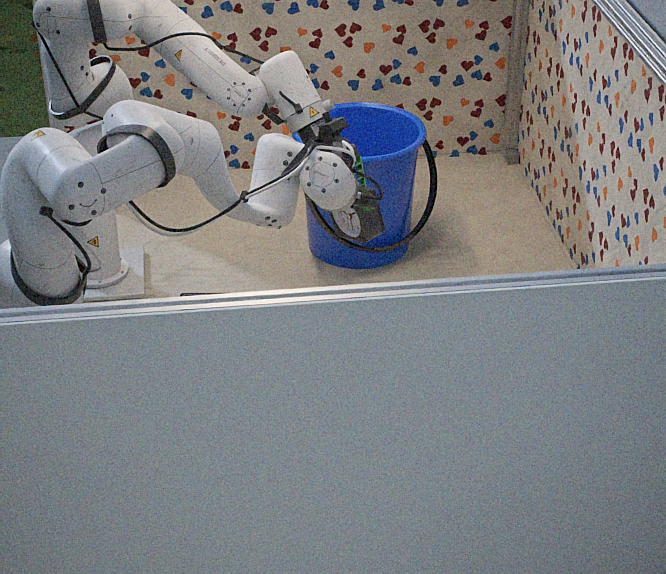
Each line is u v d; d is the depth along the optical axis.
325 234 2.653
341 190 1.940
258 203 1.946
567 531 1.708
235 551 1.651
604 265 2.493
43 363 1.453
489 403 1.569
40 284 1.826
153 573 1.654
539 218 2.857
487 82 3.015
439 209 2.892
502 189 2.972
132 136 1.722
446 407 1.564
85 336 1.441
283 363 1.496
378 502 1.636
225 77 2.198
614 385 1.578
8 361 1.446
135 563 1.641
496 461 1.623
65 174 1.693
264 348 1.481
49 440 1.515
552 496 1.669
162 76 2.904
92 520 1.592
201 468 1.568
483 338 1.513
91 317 1.432
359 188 2.276
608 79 2.389
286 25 2.874
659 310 1.523
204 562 1.655
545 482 1.654
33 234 1.779
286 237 2.787
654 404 1.604
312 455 1.579
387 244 2.659
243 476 1.583
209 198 1.909
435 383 1.541
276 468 1.583
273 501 1.612
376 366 1.516
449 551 1.700
